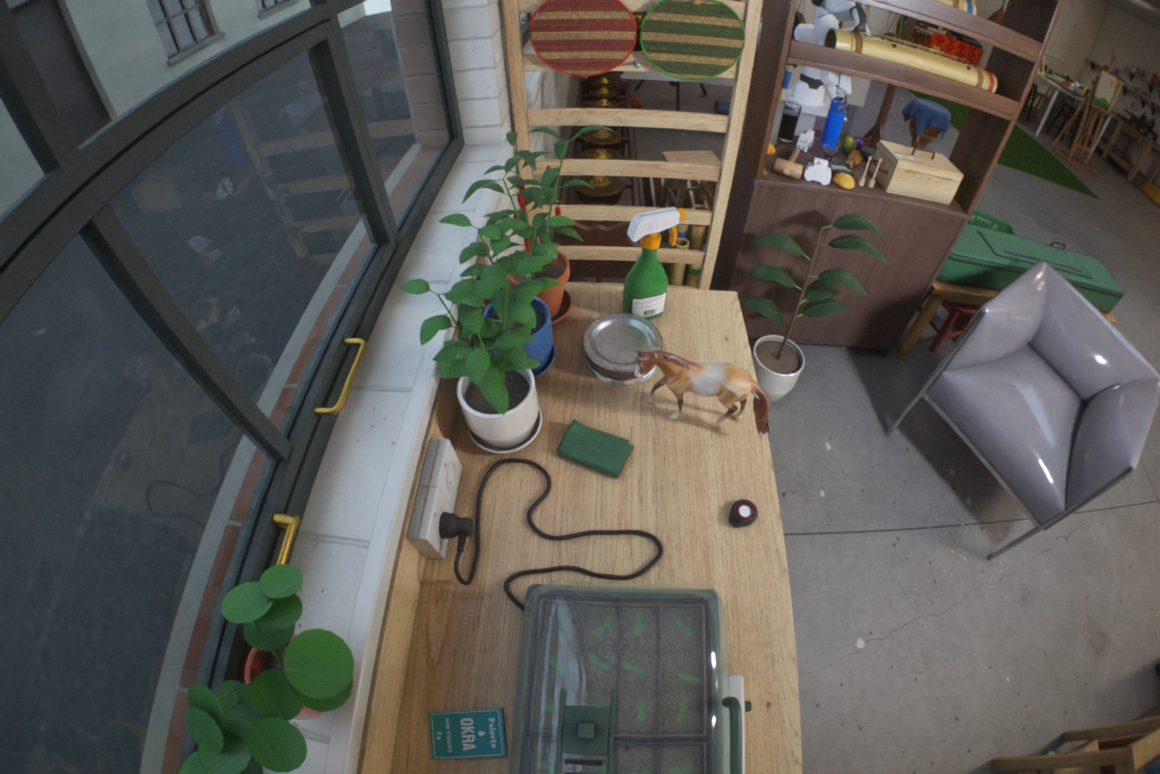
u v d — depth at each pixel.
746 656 0.550
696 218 1.375
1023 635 1.171
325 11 0.457
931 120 2.603
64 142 0.190
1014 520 1.436
